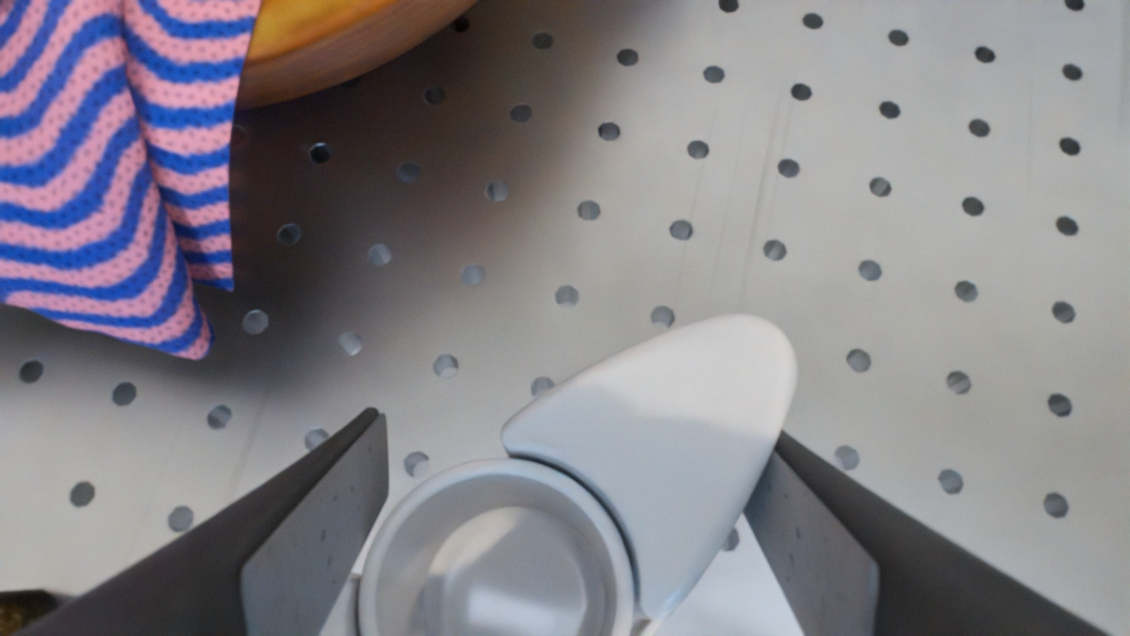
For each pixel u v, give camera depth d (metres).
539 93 0.240
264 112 0.237
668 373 0.130
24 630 0.071
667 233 0.225
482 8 0.250
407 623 0.160
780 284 0.220
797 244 0.224
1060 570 0.196
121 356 0.213
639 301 0.219
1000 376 0.212
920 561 0.086
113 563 0.196
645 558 0.132
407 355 0.213
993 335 0.216
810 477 0.115
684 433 0.129
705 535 0.128
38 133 0.141
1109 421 0.209
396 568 0.150
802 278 0.221
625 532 0.139
